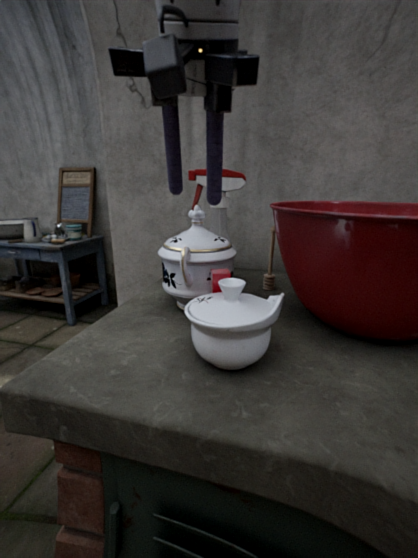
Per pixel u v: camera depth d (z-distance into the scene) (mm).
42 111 2334
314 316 410
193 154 611
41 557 934
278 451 203
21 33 2211
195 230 404
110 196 690
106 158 665
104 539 326
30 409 260
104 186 2381
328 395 255
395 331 310
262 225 616
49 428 260
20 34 2214
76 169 2374
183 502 276
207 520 274
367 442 209
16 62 2278
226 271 352
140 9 564
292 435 214
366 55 495
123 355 312
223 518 267
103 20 586
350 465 193
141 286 740
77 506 330
